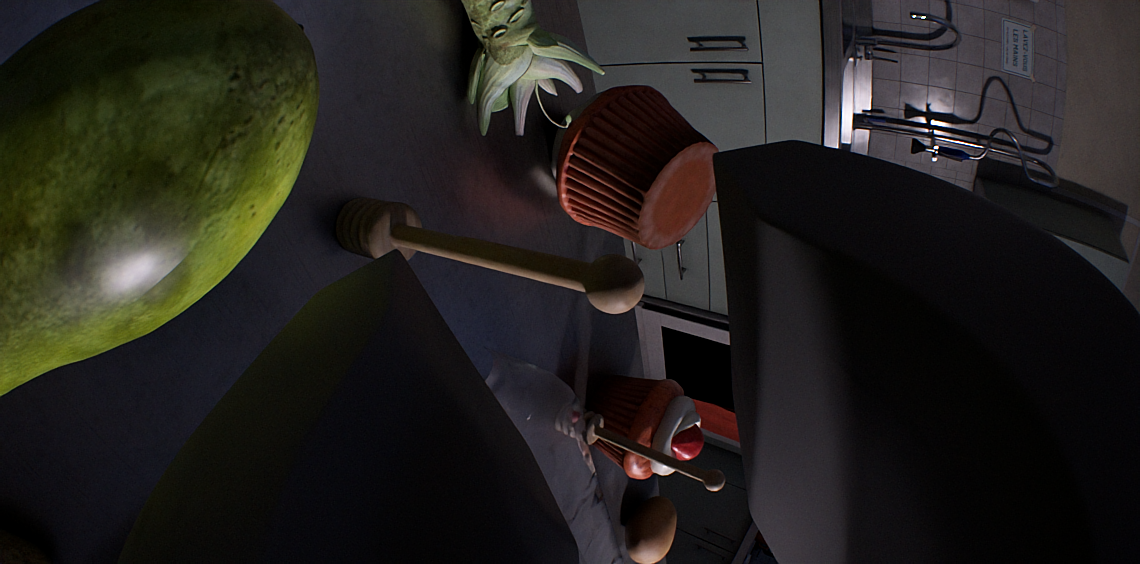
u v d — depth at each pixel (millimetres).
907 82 1281
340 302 54
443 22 163
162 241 67
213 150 68
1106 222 855
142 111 55
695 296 1811
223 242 80
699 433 300
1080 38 645
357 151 151
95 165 51
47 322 53
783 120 1183
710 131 1351
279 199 93
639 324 2022
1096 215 902
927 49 1115
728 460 2294
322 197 145
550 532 75
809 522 53
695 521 2075
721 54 1175
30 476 72
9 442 67
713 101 1282
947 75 1160
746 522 1994
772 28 1040
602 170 193
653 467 295
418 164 173
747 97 1209
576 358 294
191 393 120
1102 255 788
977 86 1099
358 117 148
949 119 1244
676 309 1876
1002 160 1167
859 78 1388
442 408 51
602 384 327
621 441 268
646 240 204
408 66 157
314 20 125
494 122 197
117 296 64
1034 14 765
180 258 72
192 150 65
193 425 122
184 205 68
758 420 60
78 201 50
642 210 187
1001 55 964
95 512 92
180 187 65
